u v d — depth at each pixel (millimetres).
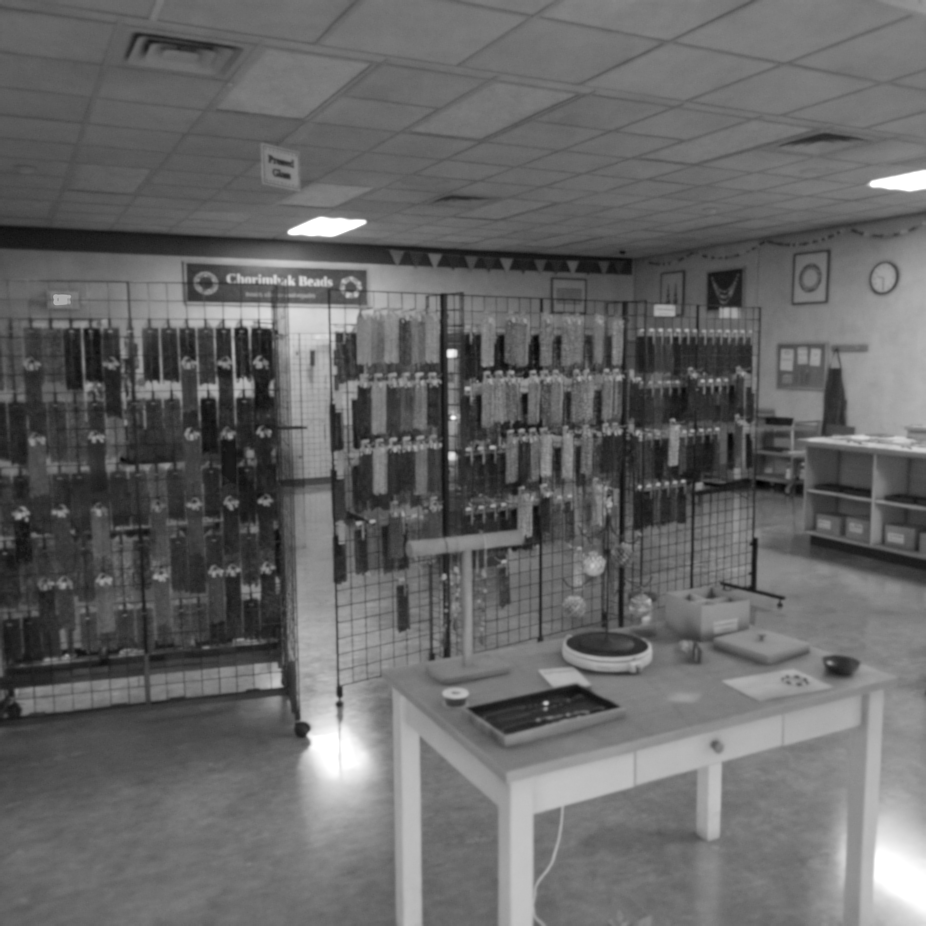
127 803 3300
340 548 4170
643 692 2306
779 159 6659
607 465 5056
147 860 2924
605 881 2789
